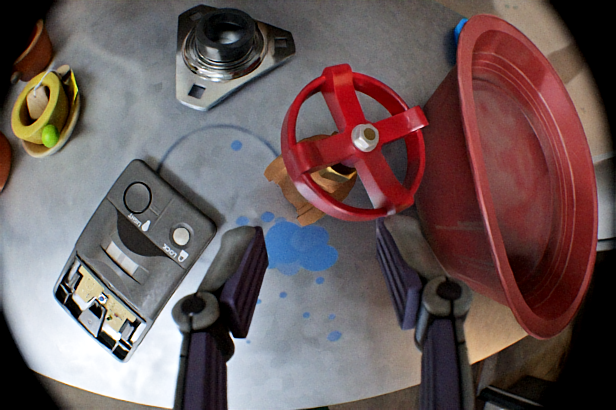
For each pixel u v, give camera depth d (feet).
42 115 0.412
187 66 0.596
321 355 0.623
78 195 0.526
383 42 0.811
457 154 0.499
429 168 0.629
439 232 0.637
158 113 0.605
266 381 0.580
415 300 0.197
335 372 0.624
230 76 0.612
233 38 0.667
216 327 0.189
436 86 0.842
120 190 0.513
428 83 0.834
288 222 0.647
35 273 0.459
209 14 0.553
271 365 0.590
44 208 0.492
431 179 0.621
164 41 0.630
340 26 0.777
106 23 0.587
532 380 4.129
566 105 0.661
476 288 0.618
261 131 0.664
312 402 0.597
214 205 0.613
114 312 0.499
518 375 4.435
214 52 0.559
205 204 0.608
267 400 0.572
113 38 0.590
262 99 0.676
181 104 0.623
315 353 0.620
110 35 0.588
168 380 0.521
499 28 0.551
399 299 0.212
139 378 0.501
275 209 0.647
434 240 0.682
